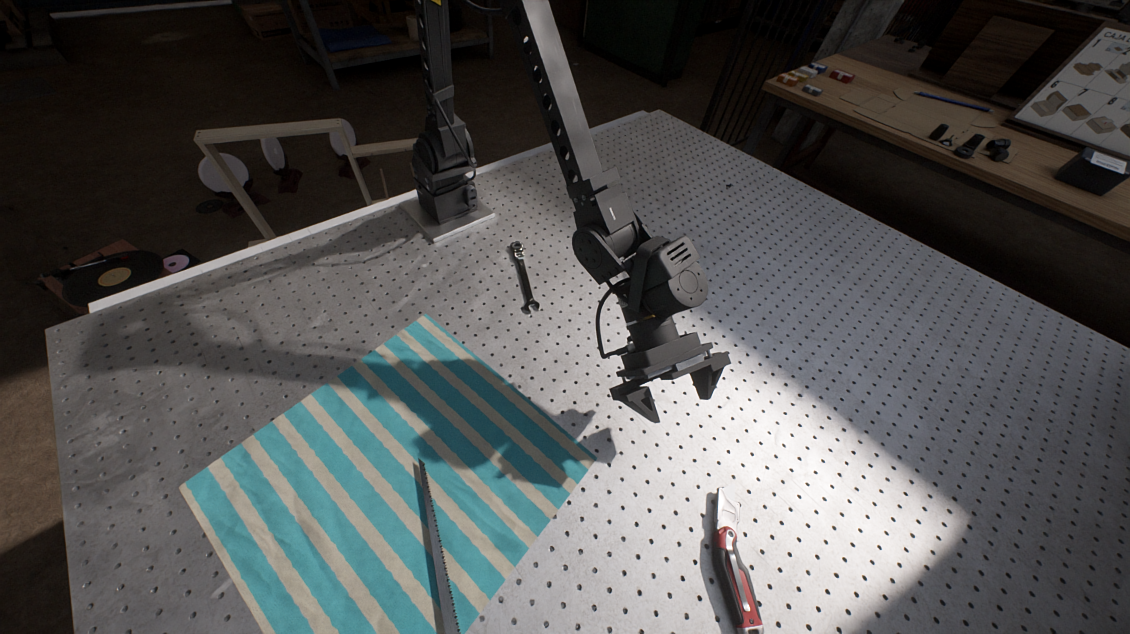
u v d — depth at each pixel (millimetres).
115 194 1935
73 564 402
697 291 394
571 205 868
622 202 433
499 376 579
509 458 504
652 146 1073
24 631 927
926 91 1568
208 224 1854
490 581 420
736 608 408
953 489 527
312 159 2268
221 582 402
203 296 629
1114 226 1041
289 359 570
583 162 411
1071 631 436
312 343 590
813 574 450
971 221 2420
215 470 468
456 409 541
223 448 485
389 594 406
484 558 433
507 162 966
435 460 495
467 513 460
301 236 740
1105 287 2106
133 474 459
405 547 434
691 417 563
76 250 1686
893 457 549
